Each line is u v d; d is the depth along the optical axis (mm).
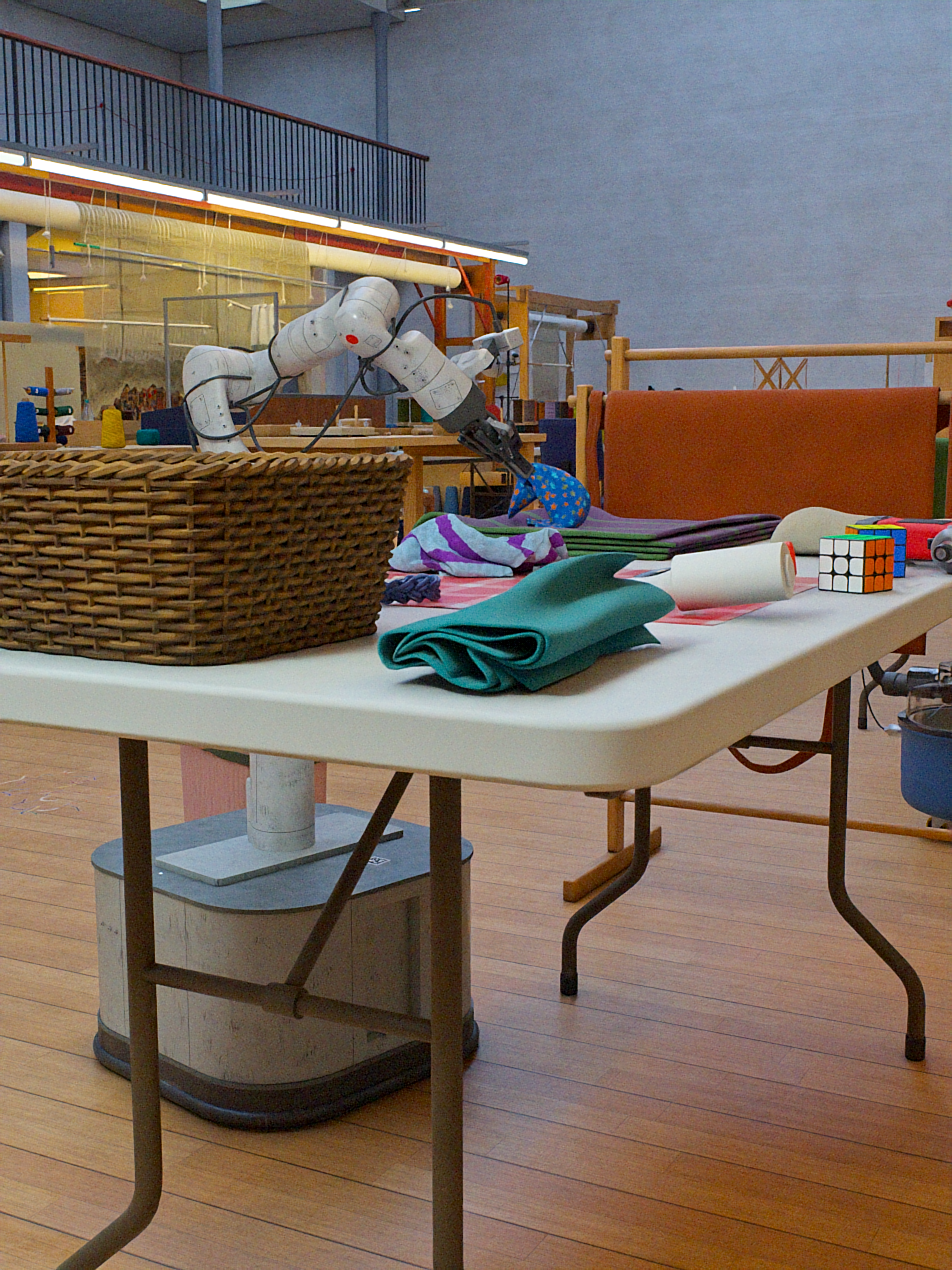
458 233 20820
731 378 19290
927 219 17935
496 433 2145
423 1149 1947
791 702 1164
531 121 20109
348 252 14272
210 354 2224
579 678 1062
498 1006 2420
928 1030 2320
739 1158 1921
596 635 1067
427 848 2234
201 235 12333
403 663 1053
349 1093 2049
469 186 20651
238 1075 1999
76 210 11075
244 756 2980
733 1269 1670
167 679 1063
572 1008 2411
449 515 1756
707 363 19412
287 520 1144
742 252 19017
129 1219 1364
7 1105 2076
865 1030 2321
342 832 2285
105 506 1094
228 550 1094
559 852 3278
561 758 919
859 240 18331
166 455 1441
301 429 4984
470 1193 1836
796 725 4624
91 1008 2417
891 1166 1899
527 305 16537
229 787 3013
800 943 2706
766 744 2257
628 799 3094
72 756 4229
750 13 18591
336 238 14703
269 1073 1994
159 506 1076
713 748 1010
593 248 19932
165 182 10935
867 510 2614
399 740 971
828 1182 1860
